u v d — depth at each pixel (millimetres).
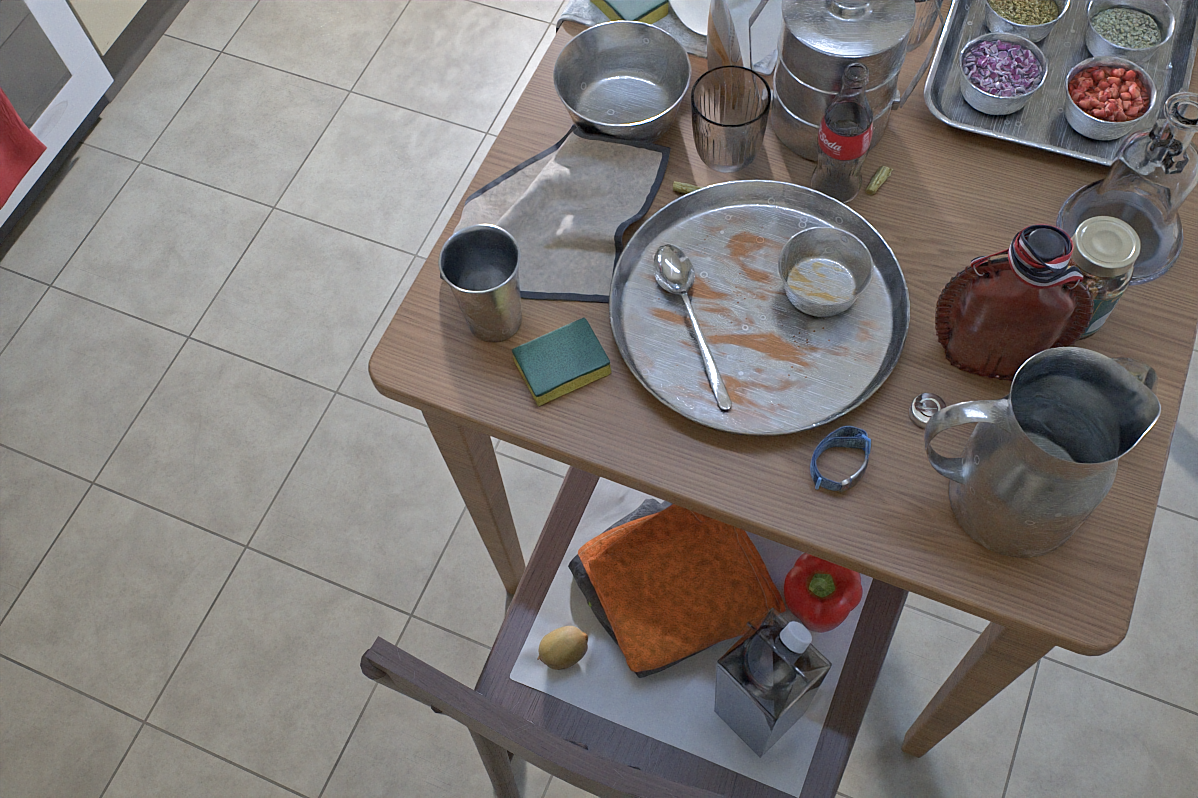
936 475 1073
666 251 1186
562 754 853
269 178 2225
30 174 2103
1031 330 1030
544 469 1918
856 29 1102
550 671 1306
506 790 1542
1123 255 1029
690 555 1296
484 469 1386
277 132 2275
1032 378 941
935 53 1302
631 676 1299
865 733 1699
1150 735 1675
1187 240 1173
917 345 1136
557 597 1345
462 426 1255
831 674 1287
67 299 2124
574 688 1296
